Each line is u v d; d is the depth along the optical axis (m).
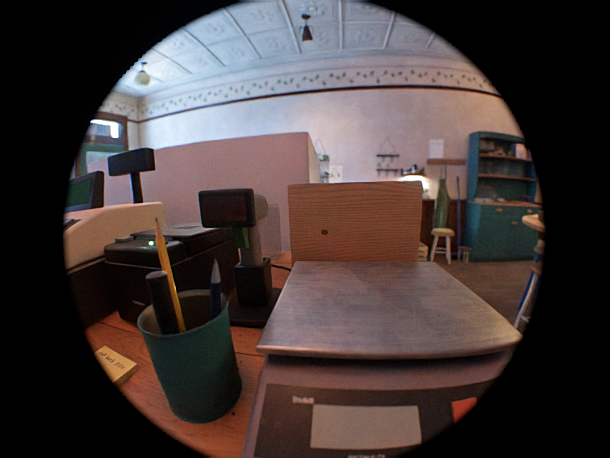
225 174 0.861
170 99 3.505
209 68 2.940
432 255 2.994
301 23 2.111
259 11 1.838
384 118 3.063
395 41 2.385
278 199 0.857
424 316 0.193
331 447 0.117
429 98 2.885
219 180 0.870
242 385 0.206
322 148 3.308
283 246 0.899
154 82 3.040
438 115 2.919
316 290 0.257
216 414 0.167
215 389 0.164
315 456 0.114
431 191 3.183
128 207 0.381
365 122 3.121
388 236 0.461
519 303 1.634
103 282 0.313
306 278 0.293
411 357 0.151
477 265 2.798
